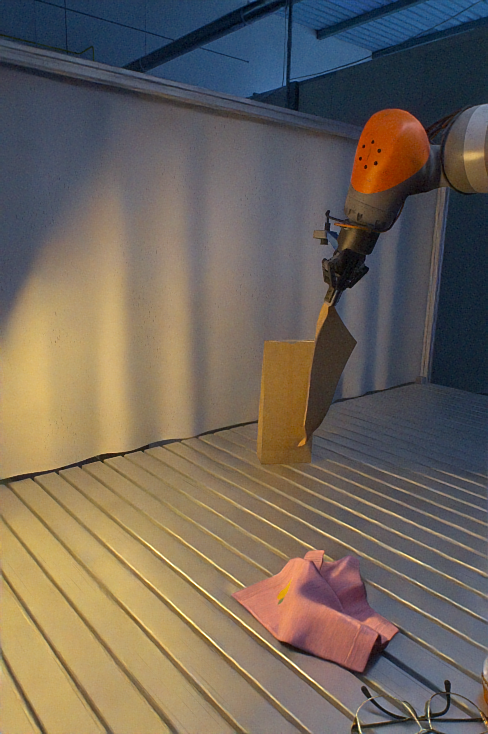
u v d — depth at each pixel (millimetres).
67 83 1097
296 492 1136
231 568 863
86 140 1145
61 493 1105
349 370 1840
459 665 675
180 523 998
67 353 1199
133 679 645
